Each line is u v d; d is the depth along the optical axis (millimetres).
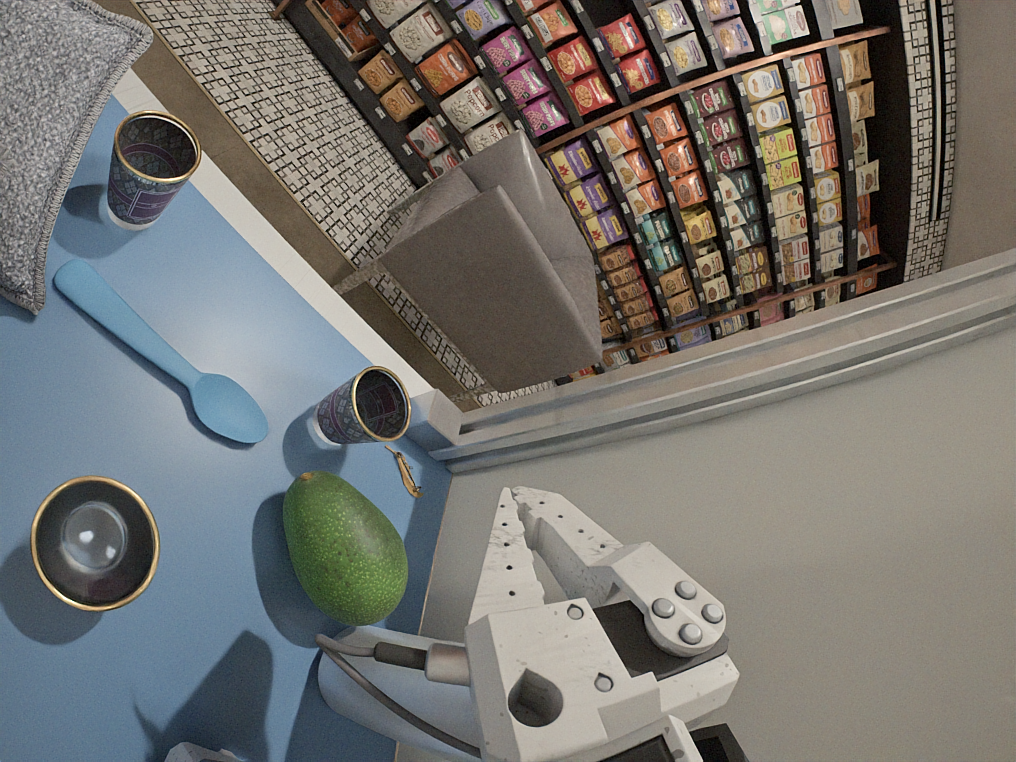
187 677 121
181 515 153
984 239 946
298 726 157
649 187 1691
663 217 1798
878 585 132
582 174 1715
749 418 239
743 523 200
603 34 1185
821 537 167
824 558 159
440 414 318
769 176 1492
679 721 54
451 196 1218
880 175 1394
